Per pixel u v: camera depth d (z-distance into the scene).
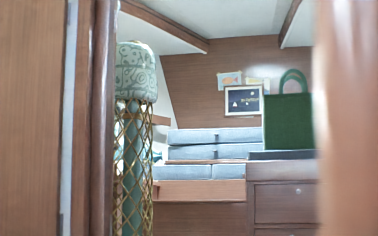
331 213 0.362
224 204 3.569
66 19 2.070
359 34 0.374
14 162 2.013
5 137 2.036
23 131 2.022
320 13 0.384
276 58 5.275
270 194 3.119
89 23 2.045
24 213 1.975
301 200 3.073
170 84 5.493
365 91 0.368
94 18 2.080
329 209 0.363
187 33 5.106
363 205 0.358
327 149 0.369
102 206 1.982
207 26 5.144
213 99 5.367
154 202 3.674
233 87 5.329
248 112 5.260
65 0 2.064
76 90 2.017
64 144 2.063
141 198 3.005
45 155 1.988
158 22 4.708
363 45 0.372
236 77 5.341
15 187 1.998
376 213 0.355
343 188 0.362
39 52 2.054
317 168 3.063
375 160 0.360
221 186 3.916
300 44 5.181
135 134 3.088
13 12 2.107
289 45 5.216
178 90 5.465
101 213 1.978
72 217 1.951
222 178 3.938
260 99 5.250
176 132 4.120
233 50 5.388
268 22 5.021
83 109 2.000
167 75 5.514
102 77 2.052
